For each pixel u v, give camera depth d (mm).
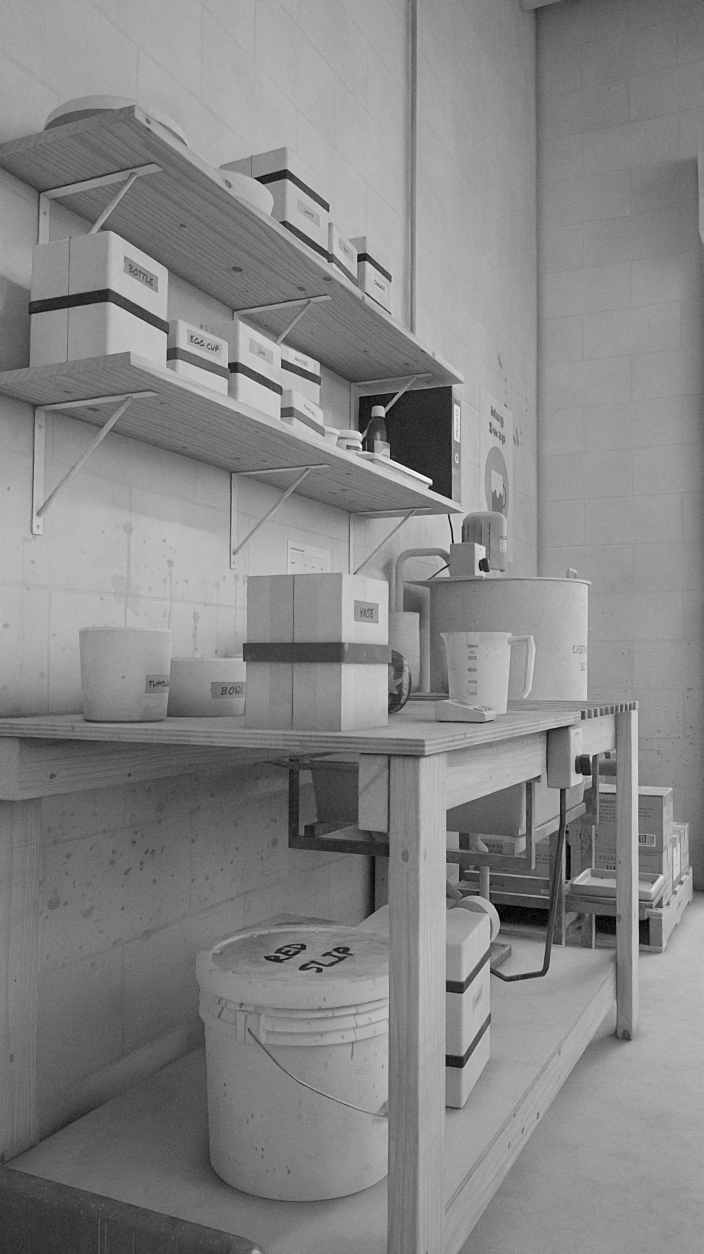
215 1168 1361
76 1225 1206
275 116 2237
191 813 1909
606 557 4160
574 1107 1980
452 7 3355
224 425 1654
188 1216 1252
